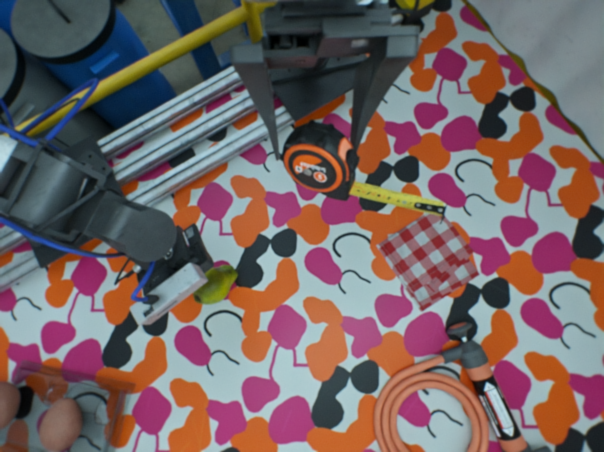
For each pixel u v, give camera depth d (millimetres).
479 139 668
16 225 307
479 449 546
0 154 309
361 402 586
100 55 1103
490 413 545
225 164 683
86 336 630
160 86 1408
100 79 1163
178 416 596
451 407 578
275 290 630
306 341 610
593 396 570
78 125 1308
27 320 642
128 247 336
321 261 636
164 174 653
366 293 621
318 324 615
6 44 1055
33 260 632
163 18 1792
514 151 659
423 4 686
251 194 668
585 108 628
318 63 649
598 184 639
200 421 593
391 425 564
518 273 615
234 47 205
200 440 587
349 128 685
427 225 634
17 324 641
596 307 597
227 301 630
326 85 666
